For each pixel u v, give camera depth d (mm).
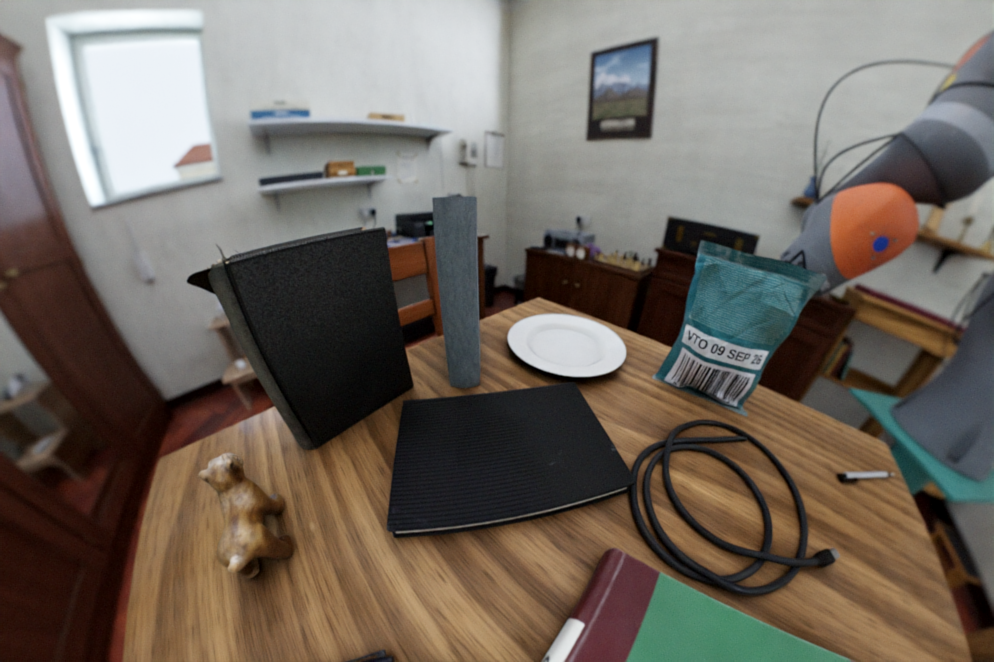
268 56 722
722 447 222
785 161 789
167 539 101
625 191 1511
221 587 92
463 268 240
